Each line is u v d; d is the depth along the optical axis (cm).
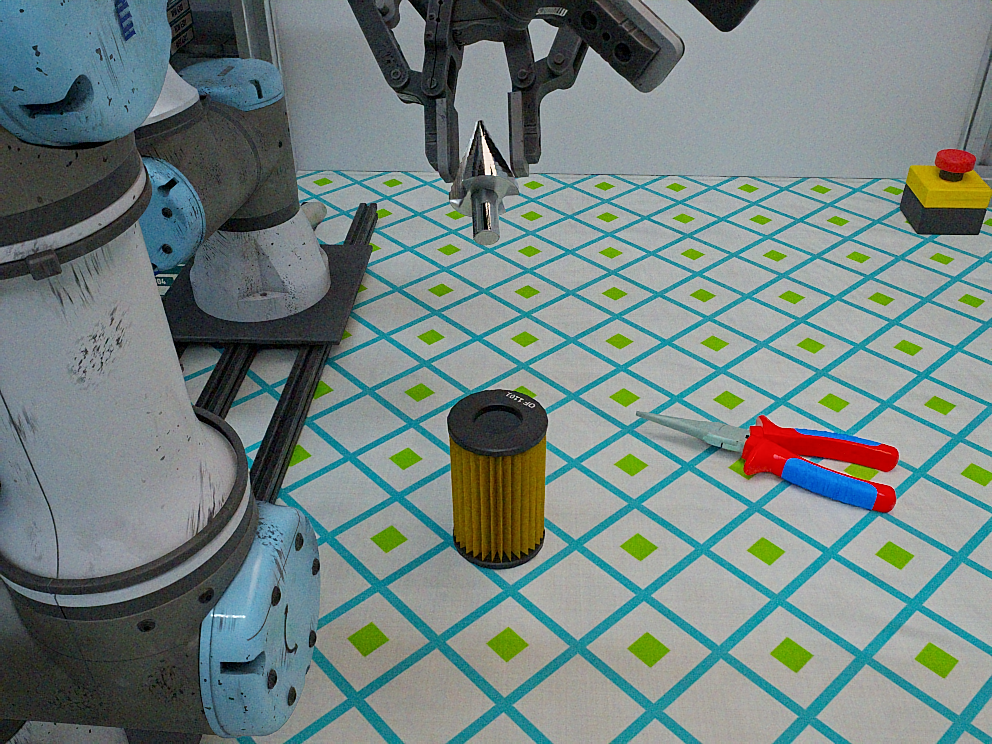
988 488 69.8
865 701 54.8
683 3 105.7
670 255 100.2
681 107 112.5
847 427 75.8
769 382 81.0
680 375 81.9
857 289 94.0
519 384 81.0
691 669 56.7
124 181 25.4
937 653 57.5
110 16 22.1
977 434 75.0
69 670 33.3
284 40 110.3
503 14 31.6
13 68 19.9
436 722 53.8
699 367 82.9
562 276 96.6
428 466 72.2
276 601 34.5
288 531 36.1
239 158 73.0
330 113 115.1
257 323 84.4
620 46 32.1
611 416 77.2
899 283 95.0
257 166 75.9
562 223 106.7
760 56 108.7
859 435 75.0
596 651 57.8
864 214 108.1
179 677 33.2
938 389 80.0
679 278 96.1
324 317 85.2
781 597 61.2
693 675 56.3
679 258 99.6
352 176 118.0
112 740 46.8
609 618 59.9
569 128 114.7
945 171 102.3
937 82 109.3
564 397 79.4
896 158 114.8
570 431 75.6
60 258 24.1
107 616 31.0
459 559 64.2
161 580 30.8
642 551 64.7
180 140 66.5
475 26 46.6
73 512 29.6
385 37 46.8
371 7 47.0
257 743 52.7
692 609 60.5
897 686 55.6
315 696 55.3
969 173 104.2
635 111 113.1
